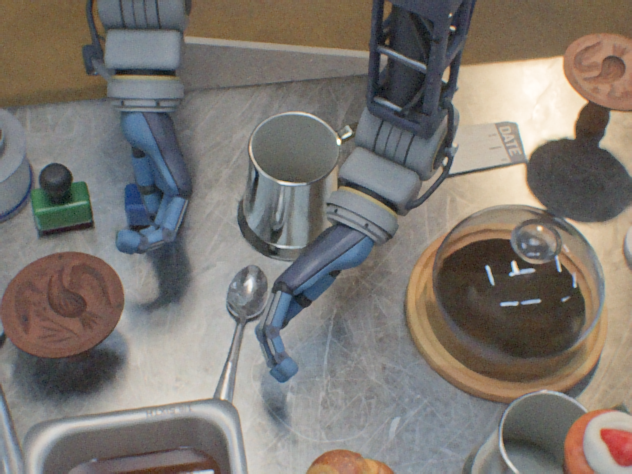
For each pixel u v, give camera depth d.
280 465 1.002
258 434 1.016
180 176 0.959
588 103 1.210
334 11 2.451
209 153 1.178
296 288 0.933
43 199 1.079
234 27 2.405
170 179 0.957
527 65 1.275
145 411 0.913
